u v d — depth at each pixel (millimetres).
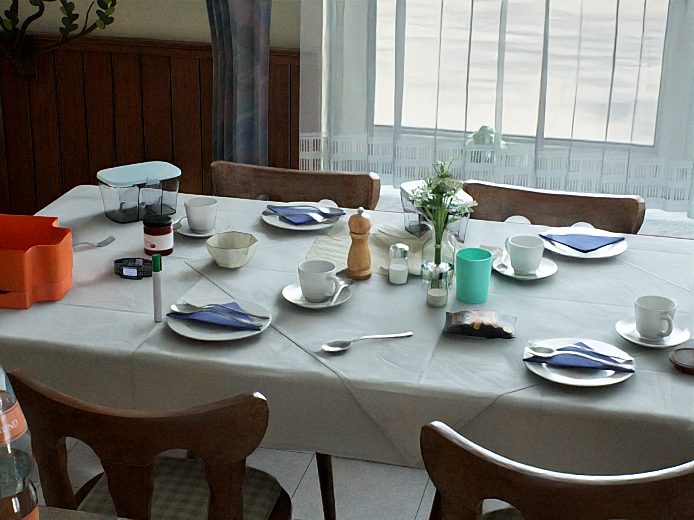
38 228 2682
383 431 2242
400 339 2409
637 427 2146
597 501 1845
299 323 2471
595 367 2253
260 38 3566
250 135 3709
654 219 3579
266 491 2403
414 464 2265
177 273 2712
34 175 4110
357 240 2667
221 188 3260
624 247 2854
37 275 2523
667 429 2134
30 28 3945
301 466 3432
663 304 2428
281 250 2853
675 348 2395
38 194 4123
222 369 2297
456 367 2298
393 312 2531
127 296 2586
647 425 2141
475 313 2434
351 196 3215
